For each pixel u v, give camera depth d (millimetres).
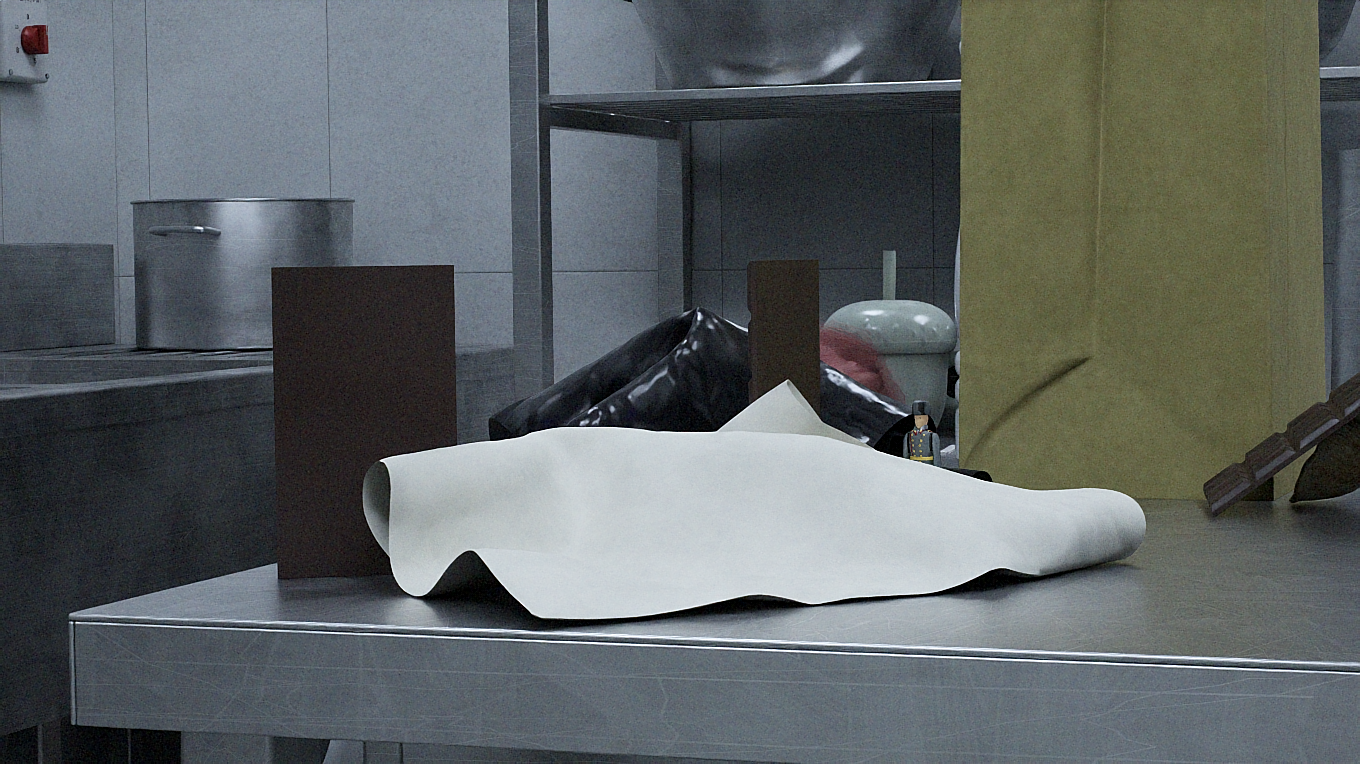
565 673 860
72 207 3822
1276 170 1292
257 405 2899
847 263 3565
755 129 3599
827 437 1025
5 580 2460
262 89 3846
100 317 3850
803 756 834
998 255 1309
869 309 1653
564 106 3193
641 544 992
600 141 3675
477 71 3731
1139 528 1024
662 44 3209
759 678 838
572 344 3705
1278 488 1283
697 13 3125
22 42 3631
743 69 3128
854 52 3113
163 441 2730
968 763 816
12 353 3552
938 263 3524
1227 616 876
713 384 1219
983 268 1313
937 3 3159
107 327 3868
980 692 814
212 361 3236
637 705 852
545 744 864
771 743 838
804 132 3576
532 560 911
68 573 2562
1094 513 1007
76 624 921
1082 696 803
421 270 1014
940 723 819
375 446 1014
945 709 818
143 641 912
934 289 3527
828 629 857
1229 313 1272
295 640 892
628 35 3653
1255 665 786
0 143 3649
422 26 3756
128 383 2650
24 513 2490
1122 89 1288
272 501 2954
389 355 1013
